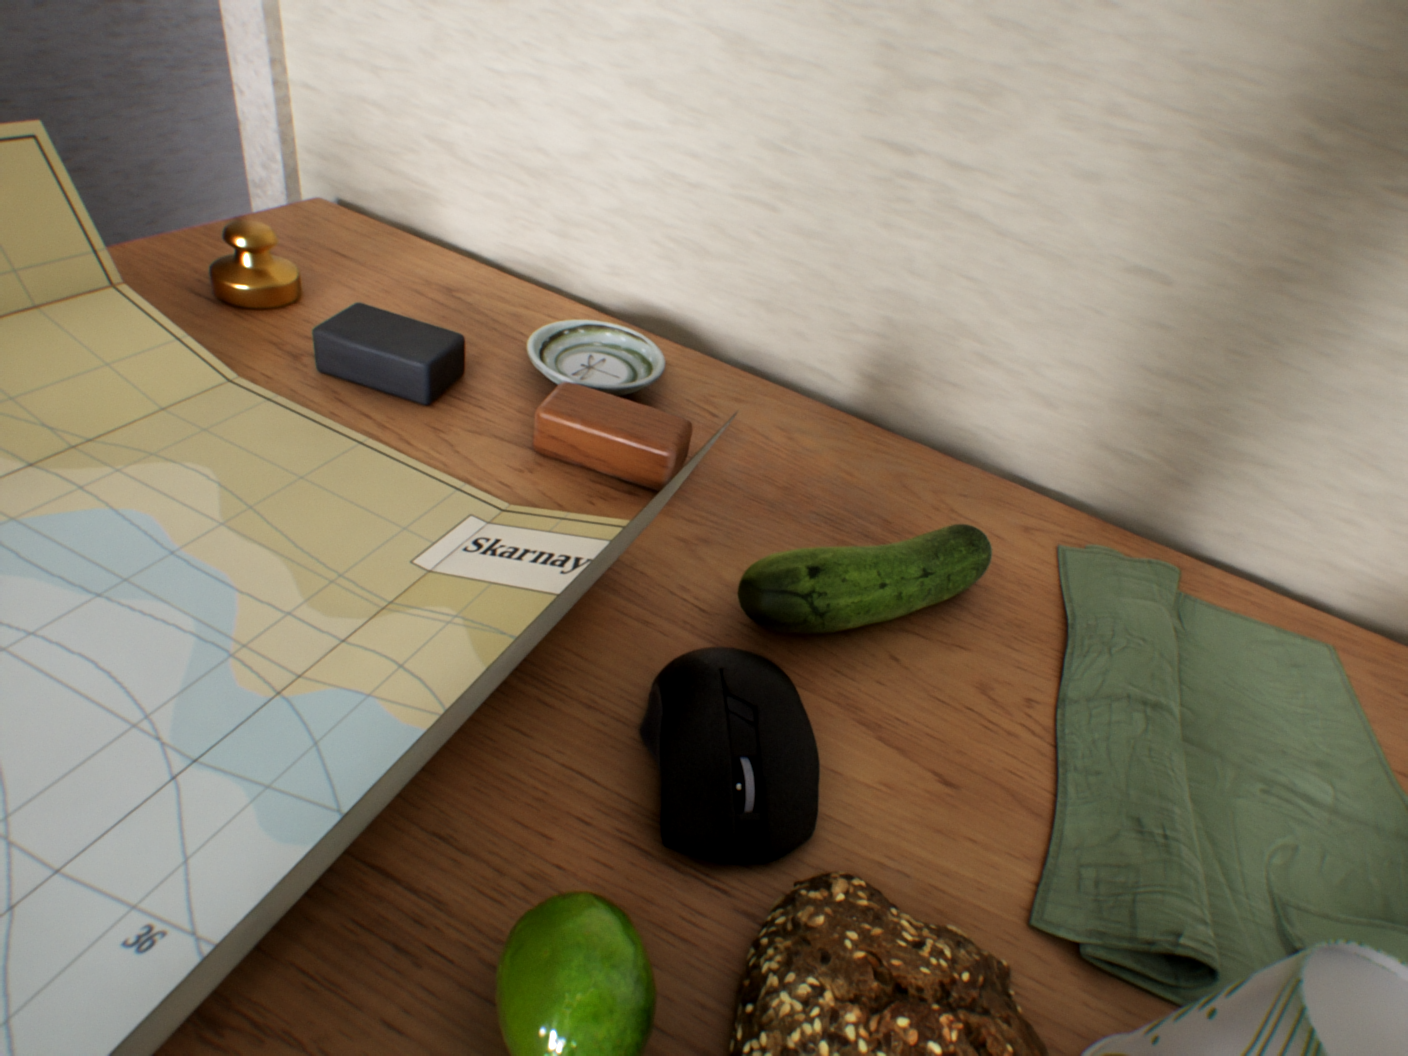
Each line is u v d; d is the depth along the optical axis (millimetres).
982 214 545
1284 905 363
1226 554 590
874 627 453
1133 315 537
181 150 1679
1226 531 582
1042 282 550
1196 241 502
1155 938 320
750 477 540
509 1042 240
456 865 304
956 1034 252
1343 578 565
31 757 301
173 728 321
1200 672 479
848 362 638
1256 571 587
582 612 416
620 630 412
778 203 598
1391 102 435
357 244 685
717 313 663
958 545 461
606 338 616
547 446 503
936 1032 250
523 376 578
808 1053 247
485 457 497
